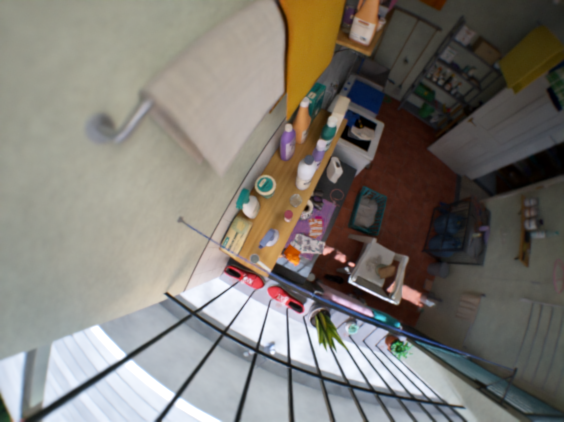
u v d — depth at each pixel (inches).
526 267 35.13
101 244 9.00
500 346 31.95
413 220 92.26
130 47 5.13
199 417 38.86
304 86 20.68
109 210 8.90
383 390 75.67
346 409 65.24
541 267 29.54
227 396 51.79
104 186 7.91
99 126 5.78
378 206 93.95
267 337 85.32
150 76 7.15
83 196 6.73
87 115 5.19
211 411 41.37
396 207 93.81
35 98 2.85
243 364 77.89
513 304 34.79
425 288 82.98
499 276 45.37
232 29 6.92
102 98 5.45
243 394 11.39
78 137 5.26
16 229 3.58
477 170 87.65
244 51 8.19
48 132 3.85
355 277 60.89
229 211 31.09
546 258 28.68
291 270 55.83
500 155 63.28
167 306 87.86
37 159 3.81
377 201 90.29
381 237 90.63
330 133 31.07
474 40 44.29
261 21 7.80
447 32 49.84
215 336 85.02
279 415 51.32
